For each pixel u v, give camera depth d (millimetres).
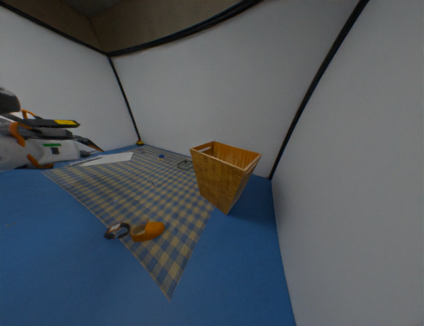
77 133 1067
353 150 234
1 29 824
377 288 173
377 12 362
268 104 639
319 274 248
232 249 411
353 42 396
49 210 582
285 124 639
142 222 498
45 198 651
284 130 652
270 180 802
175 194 651
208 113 851
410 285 152
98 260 398
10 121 442
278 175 650
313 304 259
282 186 536
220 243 426
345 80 343
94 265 389
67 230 491
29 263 418
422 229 149
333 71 430
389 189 175
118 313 314
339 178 242
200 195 646
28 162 311
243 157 526
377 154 198
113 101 1220
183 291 331
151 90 1055
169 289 333
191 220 504
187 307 311
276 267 380
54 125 472
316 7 481
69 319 320
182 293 328
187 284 340
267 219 522
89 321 312
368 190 194
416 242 151
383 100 225
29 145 310
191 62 764
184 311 307
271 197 649
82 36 1712
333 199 243
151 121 1253
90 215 542
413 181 161
